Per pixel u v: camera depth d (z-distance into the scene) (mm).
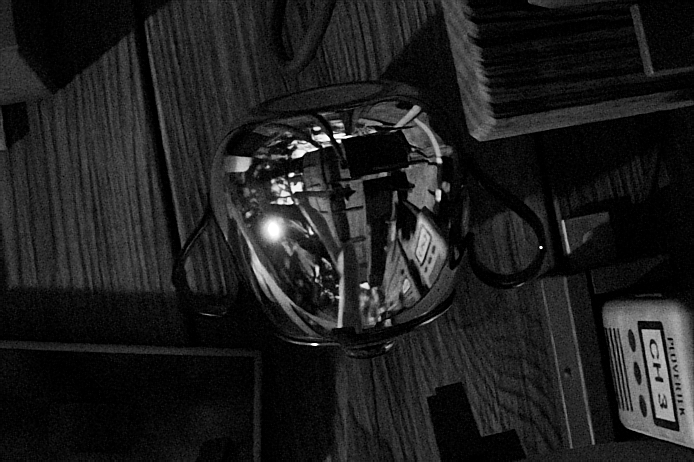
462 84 228
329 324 409
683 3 215
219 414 469
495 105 213
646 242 505
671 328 376
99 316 476
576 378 452
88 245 478
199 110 488
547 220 501
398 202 389
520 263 498
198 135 487
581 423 455
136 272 480
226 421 469
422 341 490
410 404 488
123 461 463
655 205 506
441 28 502
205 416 468
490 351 493
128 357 467
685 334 372
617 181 505
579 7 217
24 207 476
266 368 482
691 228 508
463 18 216
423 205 395
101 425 463
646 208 495
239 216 401
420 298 411
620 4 218
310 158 385
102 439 463
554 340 476
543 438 493
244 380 471
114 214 480
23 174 477
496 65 214
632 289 486
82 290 476
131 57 486
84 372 464
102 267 478
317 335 416
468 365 492
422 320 421
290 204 387
